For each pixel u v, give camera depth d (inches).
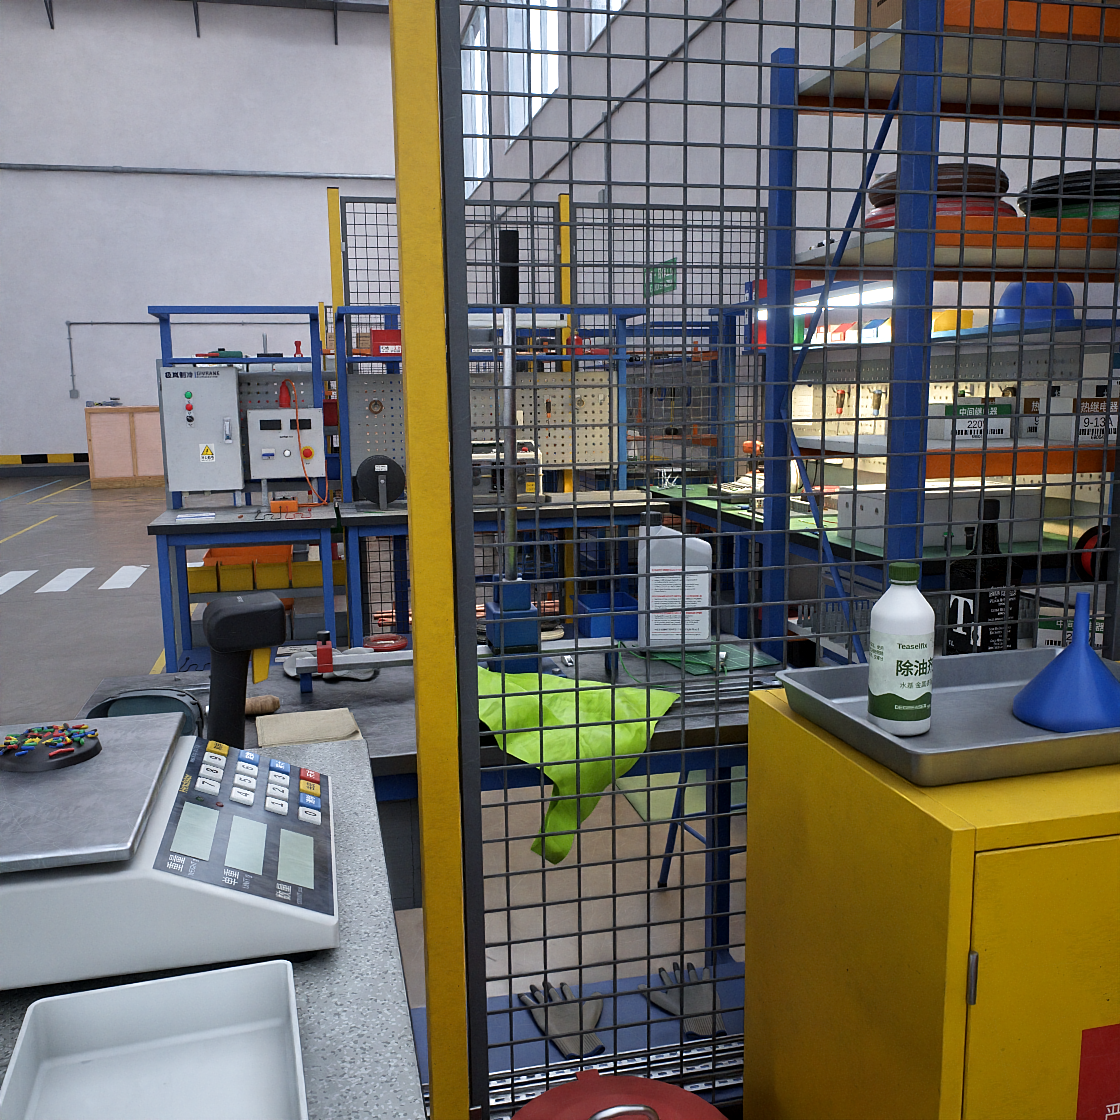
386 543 360.03
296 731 60.55
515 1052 71.69
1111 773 42.38
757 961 55.27
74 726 34.70
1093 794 40.25
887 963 42.14
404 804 61.07
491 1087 67.95
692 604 77.59
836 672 52.18
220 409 176.71
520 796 133.92
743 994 78.13
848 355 182.50
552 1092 53.37
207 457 177.37
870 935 43.38
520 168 446.53
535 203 193.90
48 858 26.59
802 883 49.46
